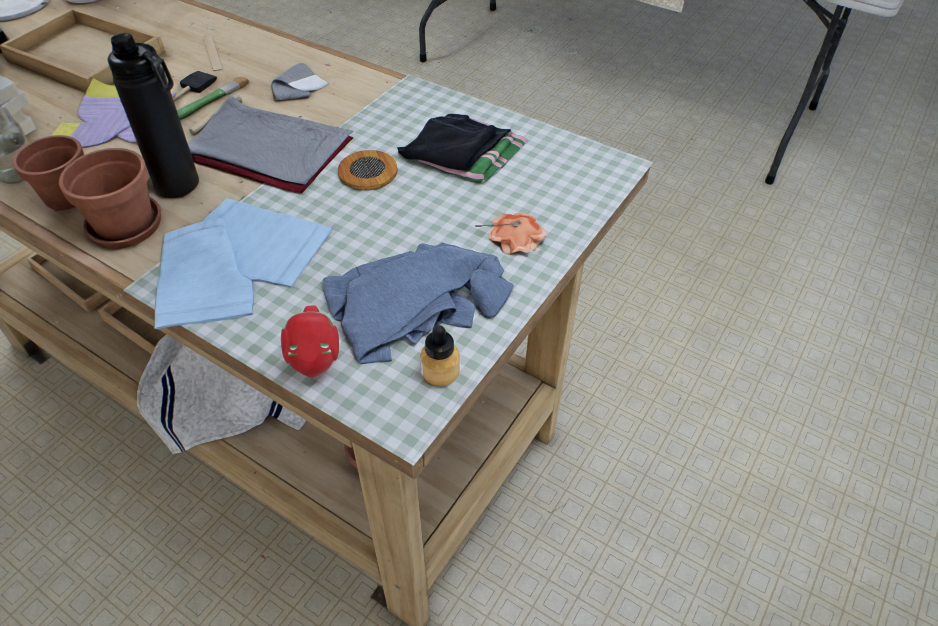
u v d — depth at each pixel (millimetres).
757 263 2319
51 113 1359
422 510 1485
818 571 1653
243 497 1776
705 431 1903
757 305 2199
